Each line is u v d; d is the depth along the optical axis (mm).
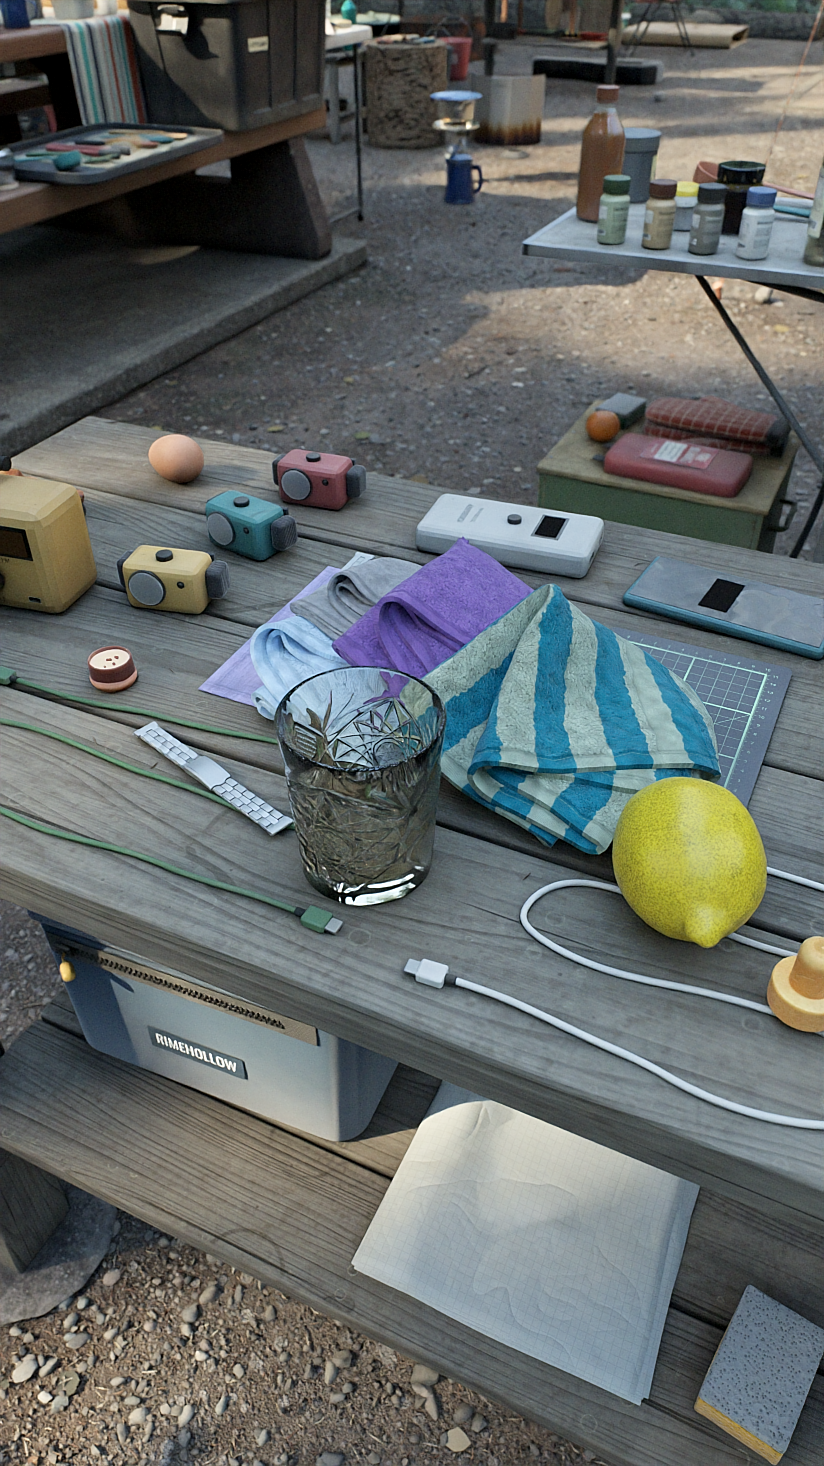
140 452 1039
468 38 9406
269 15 3491
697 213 1553
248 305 3765
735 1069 492
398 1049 530
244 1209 924
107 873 593
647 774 612
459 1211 910
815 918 564
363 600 728
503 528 856
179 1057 984
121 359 3302
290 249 4176
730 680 727
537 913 568
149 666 752
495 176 5781
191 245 4356
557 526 857
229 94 3509
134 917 571
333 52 6252
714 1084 486
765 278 1527
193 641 776
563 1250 890
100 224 4491
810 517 1630
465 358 3554
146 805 637
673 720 645
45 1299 1179
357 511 937
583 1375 818
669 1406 802
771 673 733
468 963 542
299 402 3253
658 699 659
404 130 6320
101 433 1076
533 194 5391
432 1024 513
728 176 1622
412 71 6133
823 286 1500
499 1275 873
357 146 4810
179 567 782
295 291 4018
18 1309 1171
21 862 601
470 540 851
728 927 506
